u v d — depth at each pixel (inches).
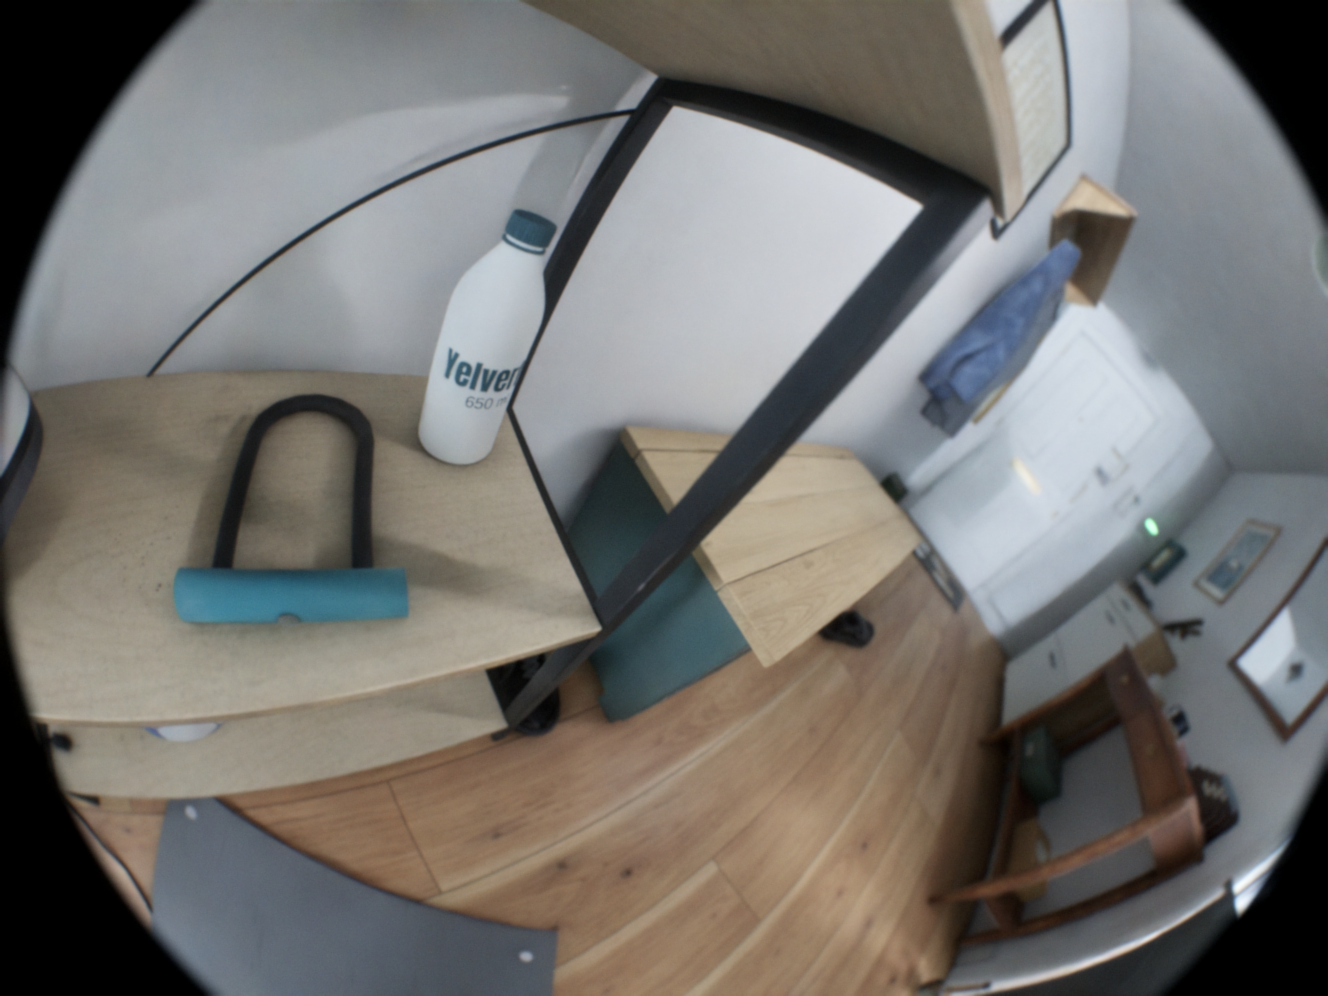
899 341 37.43
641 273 17.54
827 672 46.48
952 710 56.52
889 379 44.10
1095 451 75.47
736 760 31.64
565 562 12.90
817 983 16.68
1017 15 7.61
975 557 101.34
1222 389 34.91
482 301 9.23
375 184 8.33
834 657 49.27
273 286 8.26
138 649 2.86
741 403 31.61
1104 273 38.04
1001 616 95.03
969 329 42.18
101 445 3.24
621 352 21.04
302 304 9.56
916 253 5.54
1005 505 95.20
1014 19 7.97
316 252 8.64
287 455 8.71
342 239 8.99
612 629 12.76
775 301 23.82
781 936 19.99
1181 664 30.91
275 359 10.11
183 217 3.84
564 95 9.27
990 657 83.36
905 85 3.44
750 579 20.75
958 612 88.76
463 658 8.90
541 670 15.59
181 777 5.41
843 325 6.63
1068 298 52.28
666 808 25.45
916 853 31.56
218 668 4.50
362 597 7.28
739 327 24.23
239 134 3.62
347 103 5.55
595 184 11.63
